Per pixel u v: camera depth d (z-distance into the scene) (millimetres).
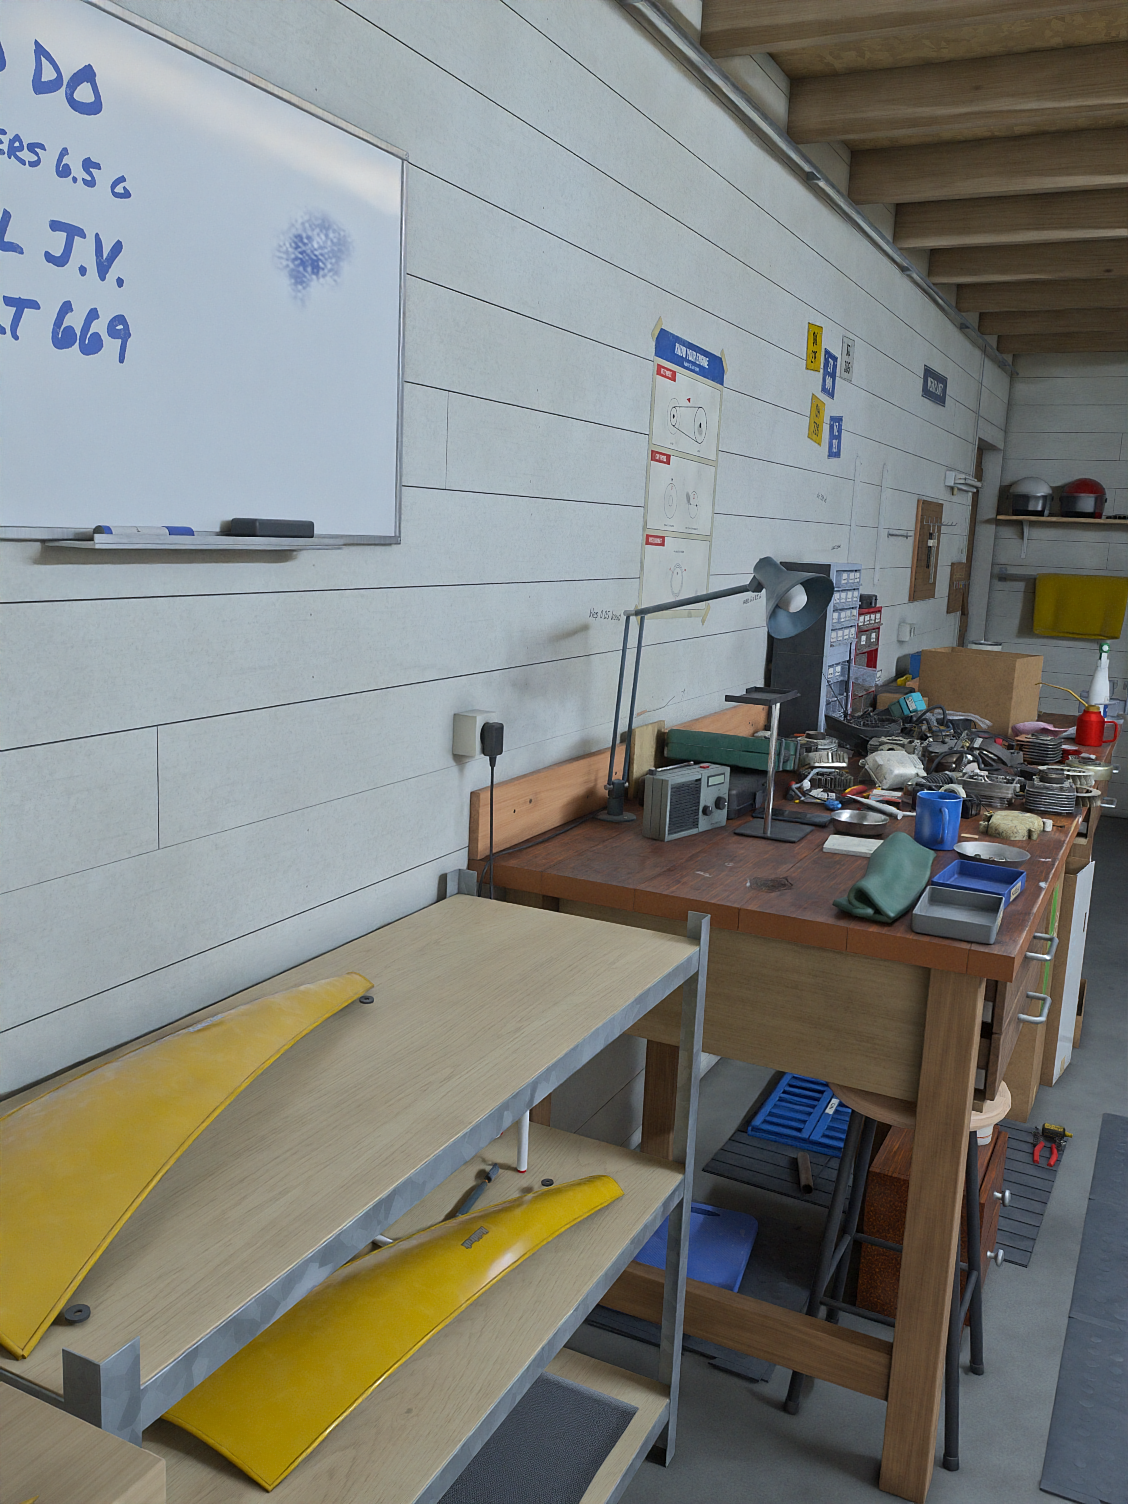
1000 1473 1994
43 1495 709
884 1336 2325
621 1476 1793
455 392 1900
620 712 2596
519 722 2202
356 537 1688
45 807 1291
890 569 4736
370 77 1623
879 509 4460
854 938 1816
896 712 3486
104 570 1324
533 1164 1897
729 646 3168
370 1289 1472
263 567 1549
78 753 1321
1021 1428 2099
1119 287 4978
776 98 3003
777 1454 2014
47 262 1202
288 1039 1340
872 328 4073
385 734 1832
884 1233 2336
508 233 1975
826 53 2899
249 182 1433
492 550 2047
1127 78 2758
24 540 1229
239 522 1446
